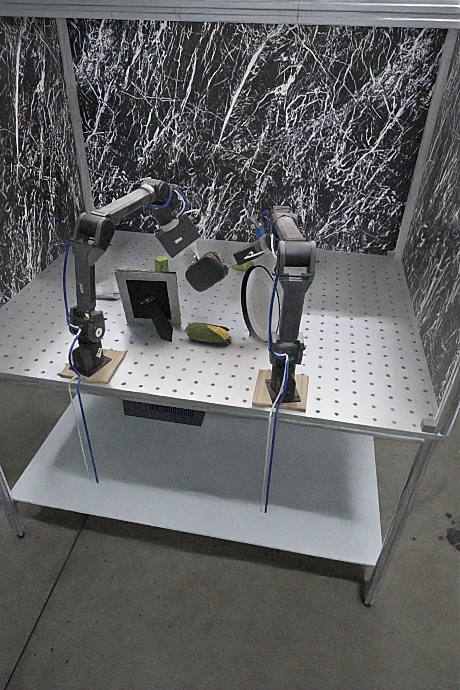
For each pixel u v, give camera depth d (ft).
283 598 5.870
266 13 2.603
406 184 6.348
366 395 4.423
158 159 6.781
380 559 5.220
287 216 4.296
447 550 6.435
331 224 6.844
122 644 5.414
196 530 5.779
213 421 7.304
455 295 4.219
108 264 6.551
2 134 5.217
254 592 5.924
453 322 4.181
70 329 4.418
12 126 5.367
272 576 6.095
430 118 5.779
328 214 6.771
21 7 2.810
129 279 4.812
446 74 5.499
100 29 5.989
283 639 5.489
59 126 6.323
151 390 4.423
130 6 2.688
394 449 7.900
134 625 5.582
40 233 6.194
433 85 5.664
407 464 7.644
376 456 7.768
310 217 6.844
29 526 6.611
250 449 6.855
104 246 4.121
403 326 5.403
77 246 4.066
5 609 5.702
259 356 4.887
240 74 5.980
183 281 6.187
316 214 6.803
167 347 4.985
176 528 5.797
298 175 6.544
